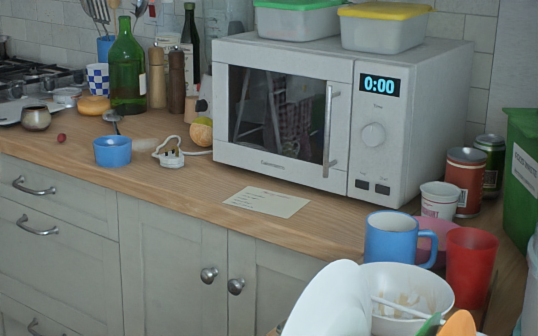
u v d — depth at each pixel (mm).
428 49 1376
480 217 1304
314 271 1282
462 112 1498
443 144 1435
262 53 1389
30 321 1934
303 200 1368
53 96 2018
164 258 1539
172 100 1946
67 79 2322
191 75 2012
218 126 1507
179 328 1567
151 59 1967
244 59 1420
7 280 1954
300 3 1412
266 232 1276
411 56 1302
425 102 1303
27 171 1775
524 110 1199
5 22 2612
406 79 1217
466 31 1578
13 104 1949
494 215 1314
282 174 1434
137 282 1604
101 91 2058
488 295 1032
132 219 1559
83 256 1720
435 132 1380
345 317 618
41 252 1829
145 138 1738
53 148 1653
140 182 1454
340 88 1301
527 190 1117
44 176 1736
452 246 972
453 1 1579
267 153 1445
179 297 1541
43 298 1864
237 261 1395
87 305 1762
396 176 1276
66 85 2240
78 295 1775
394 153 1267
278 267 1333
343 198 1383
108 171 1511
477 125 1616
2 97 2081
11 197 1836
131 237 1577
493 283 1003
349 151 1332
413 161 1310
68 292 1799
